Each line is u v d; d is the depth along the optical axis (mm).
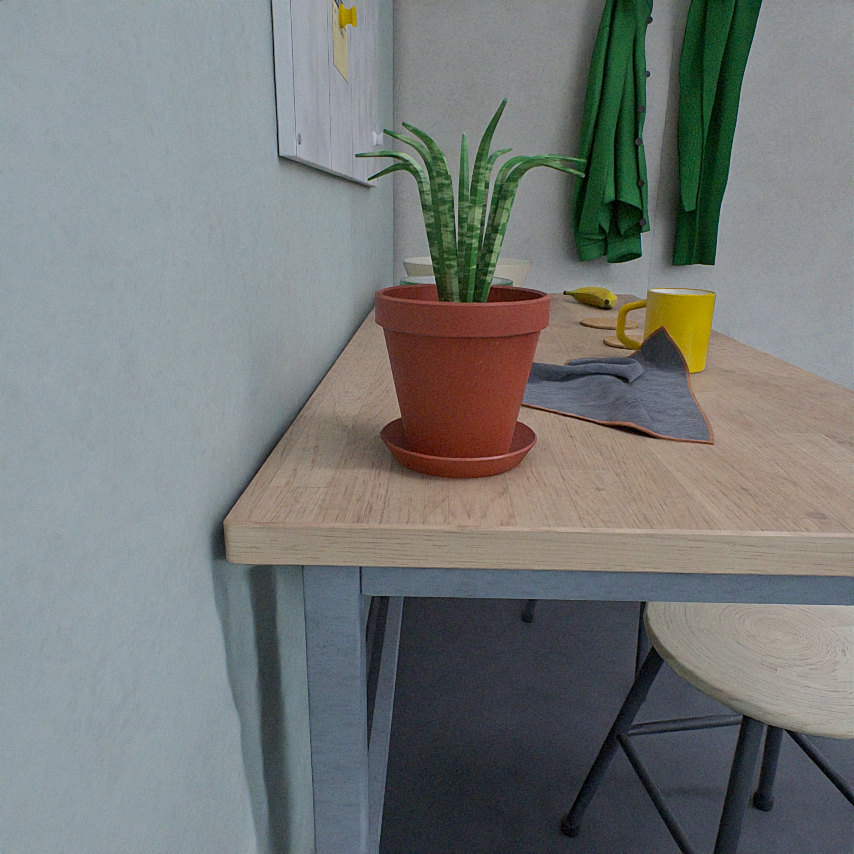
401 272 2093
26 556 240
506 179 467
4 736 229
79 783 279
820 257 2058
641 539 422
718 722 1004
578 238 1983
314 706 511
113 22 296
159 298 350
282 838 663
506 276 1358
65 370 263
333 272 917
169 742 373
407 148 1988
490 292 561
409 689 1398
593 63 1811
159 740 360
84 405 277
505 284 1081
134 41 316
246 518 428
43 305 247
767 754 1066
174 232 368
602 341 1039
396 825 1088
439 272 495
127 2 309
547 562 428
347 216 1044
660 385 766
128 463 318
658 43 1896
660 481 497
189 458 396
